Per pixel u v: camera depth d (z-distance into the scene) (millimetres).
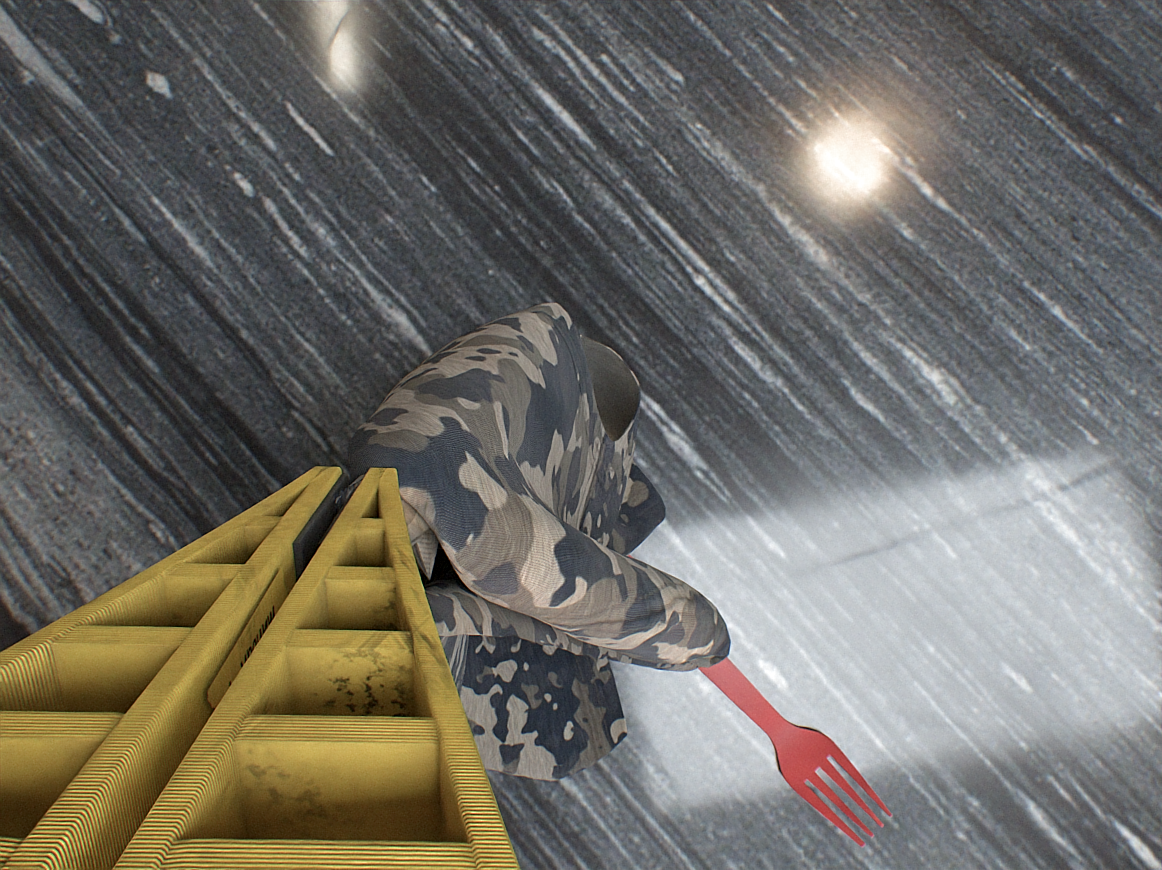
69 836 60
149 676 84
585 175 452
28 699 81
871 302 437
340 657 83
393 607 97
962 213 442
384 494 119
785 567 421
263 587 97
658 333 439
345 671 84
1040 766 404
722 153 451
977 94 450
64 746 70
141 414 443
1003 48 453
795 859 403
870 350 434
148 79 468
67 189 461
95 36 472
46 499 438
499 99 459
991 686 410
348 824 73
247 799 72
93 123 465
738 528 424
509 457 180
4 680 78
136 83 468
